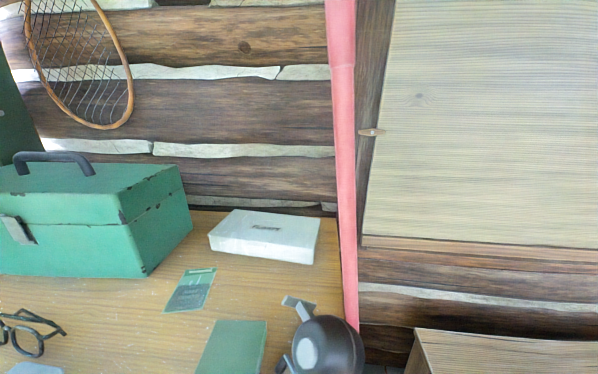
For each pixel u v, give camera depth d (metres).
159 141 0.617
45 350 0.275
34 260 0.373
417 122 0.458
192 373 0.255
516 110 0.432
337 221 0.597
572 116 0.426
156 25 0.511
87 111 0.542
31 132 0.574
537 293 0.681
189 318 0.317
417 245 0.571
